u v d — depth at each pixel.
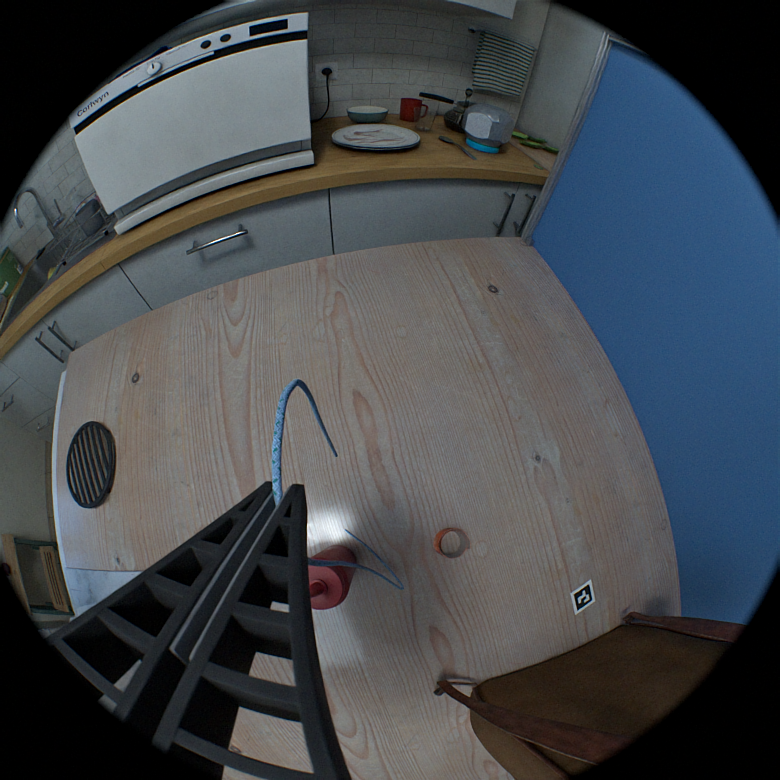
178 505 0.381
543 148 0.795
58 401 0.414
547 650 0.322
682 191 0.234
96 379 0.447
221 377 0.476
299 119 0.444
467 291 0.591
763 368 0.182
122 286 0.569
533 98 0.770
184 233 0.553
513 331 0.560
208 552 0.055
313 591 0.199
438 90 0.771
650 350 0.438
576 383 0.525
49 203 0.395
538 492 0.437
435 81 0.726
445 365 0.516
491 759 0.206
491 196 0.775
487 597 0.367
